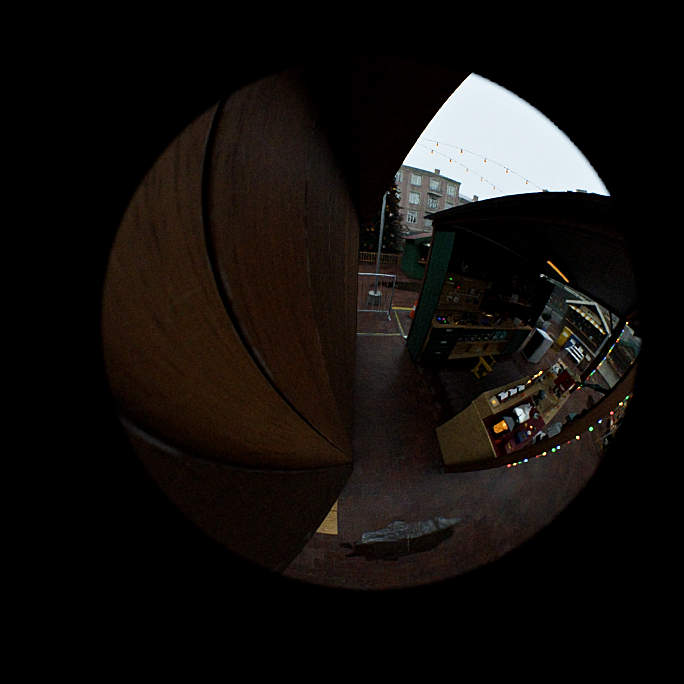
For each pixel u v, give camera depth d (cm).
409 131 11.3
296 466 8.7
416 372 222.7
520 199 32.7
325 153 10.5
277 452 6.8
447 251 134.3
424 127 9.0
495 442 58.1
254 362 6.8
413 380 209.2
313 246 15.8
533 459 60.4
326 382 26.2
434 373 221.4
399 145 16.9
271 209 6.2
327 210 18.6
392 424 150.3
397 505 66.5
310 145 6.7
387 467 104.9
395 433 140.2
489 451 58.0
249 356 6.3
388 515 56.9
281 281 9.6
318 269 19.2
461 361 245.1
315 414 17.6
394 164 26.4
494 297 199.2
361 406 169.4
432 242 163.9
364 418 155.7
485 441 66.1
